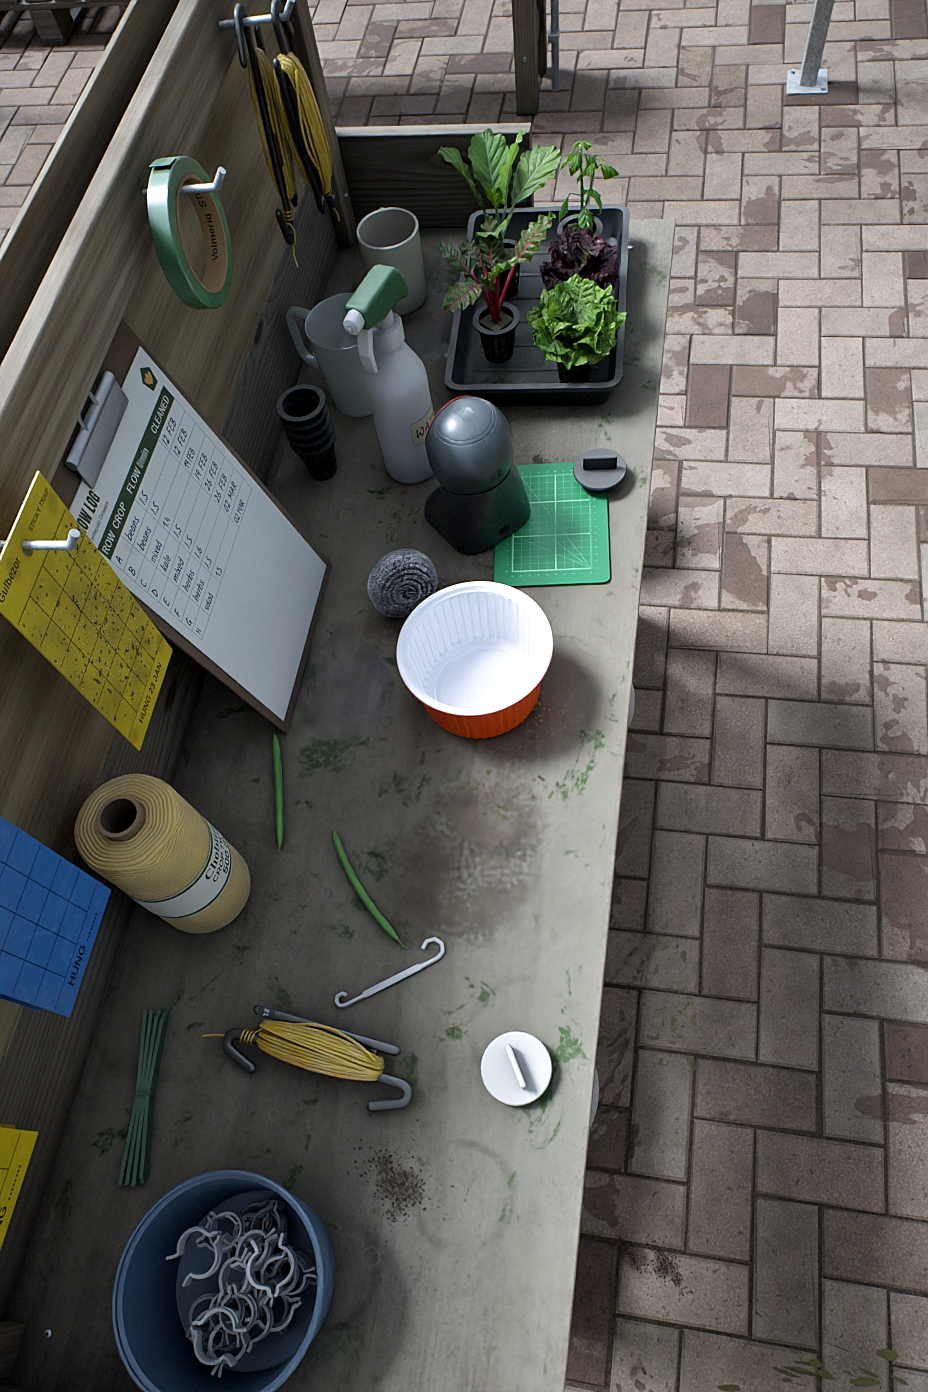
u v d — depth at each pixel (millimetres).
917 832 1651
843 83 2567
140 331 764
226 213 892
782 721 1770
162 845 675
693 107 2592
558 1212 707
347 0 3024
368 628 954
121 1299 641
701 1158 1467
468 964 795
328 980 803
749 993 1565
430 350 1115
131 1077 786
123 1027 805
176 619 771
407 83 2790
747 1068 1517
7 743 649
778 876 1646
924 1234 1390
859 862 1640
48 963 589
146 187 685
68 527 587
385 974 799
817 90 2552
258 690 868
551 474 1009
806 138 2481
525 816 847
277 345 1045
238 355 949
